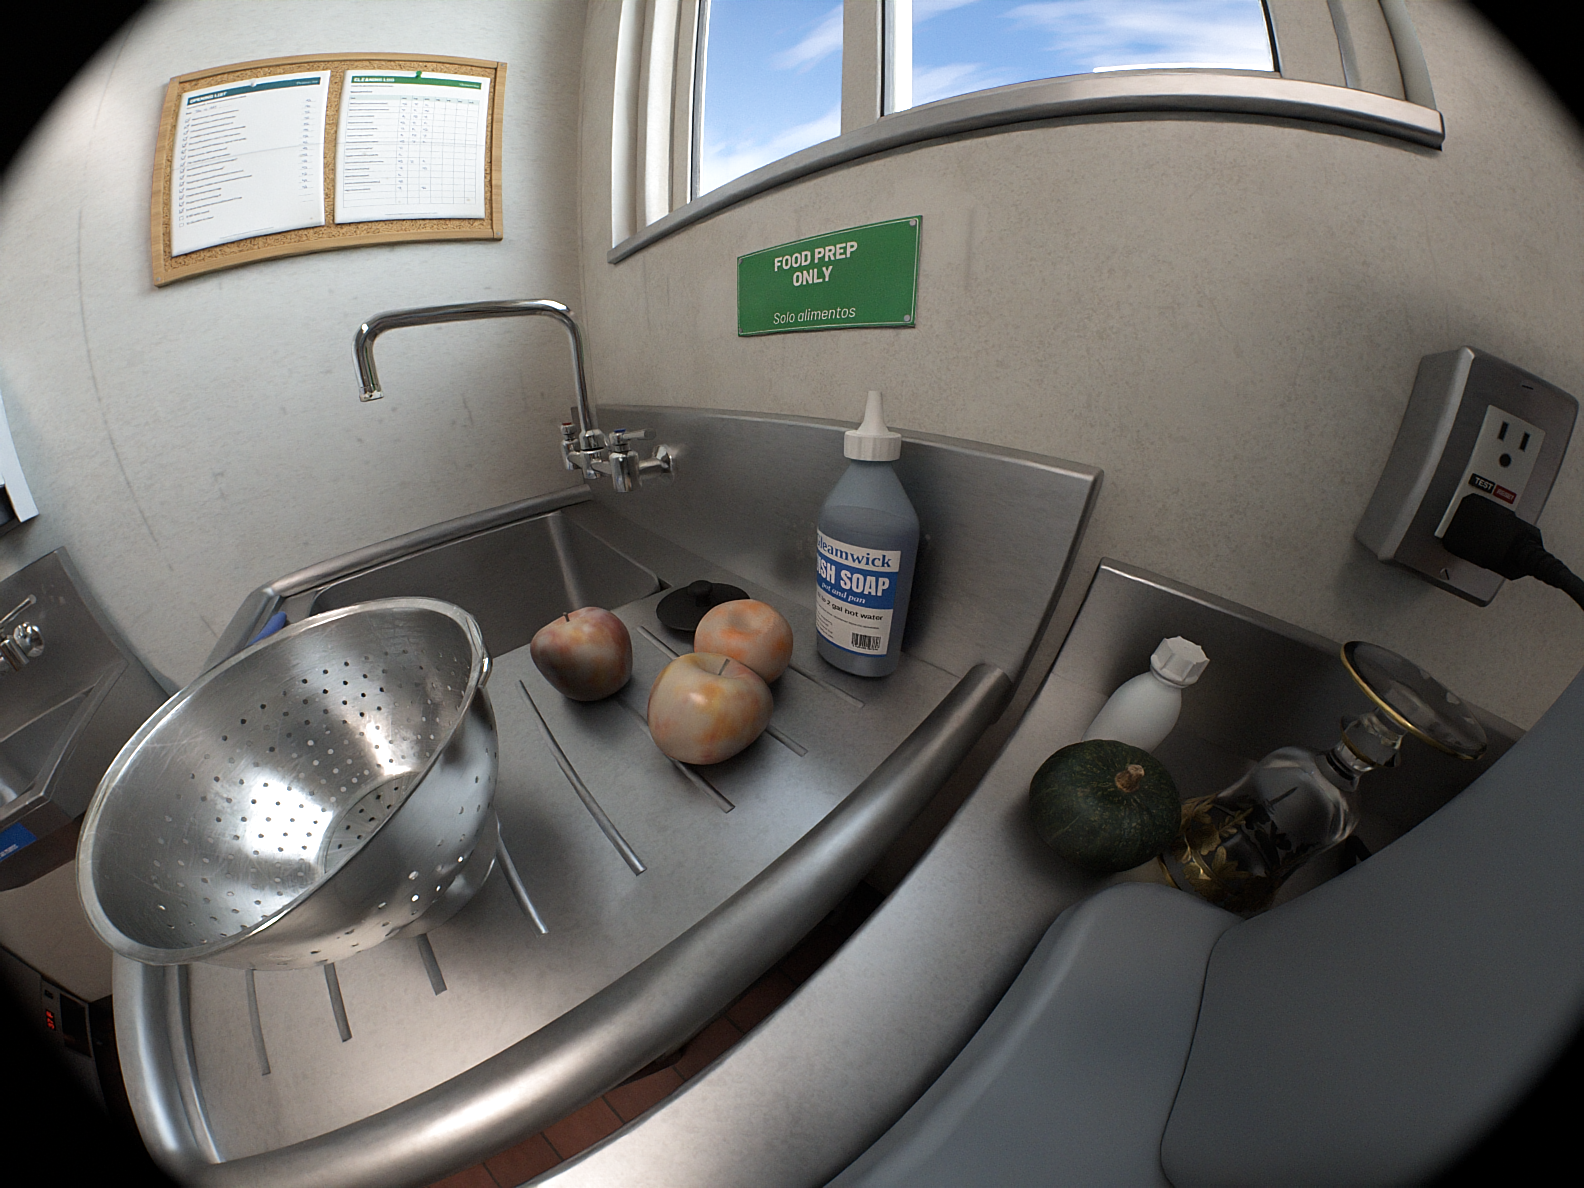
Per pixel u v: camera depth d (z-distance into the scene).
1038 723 0.230
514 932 0.128
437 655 0.192
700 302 0.387
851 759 0.241
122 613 0.180
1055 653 0.289
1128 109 0.101
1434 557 0.078
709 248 0.344
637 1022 0.091
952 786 0.431
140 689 0.192
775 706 0.283
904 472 0.270
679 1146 0.051
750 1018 0.527
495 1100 0.051
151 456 0.184
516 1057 0.069
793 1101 0.069
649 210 0.430
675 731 0.205
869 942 0.124
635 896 0.156
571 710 0.269
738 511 0.417
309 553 0.408
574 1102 0.061
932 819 0.484
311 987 0.066
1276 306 0.115
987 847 0.161
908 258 0.232
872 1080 0.076
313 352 0.316
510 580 0.647
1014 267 0.196
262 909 0.069
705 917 0.138
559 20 0.226
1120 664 0.233
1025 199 0.168
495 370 0.526
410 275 0.364
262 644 0.135
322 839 0.125
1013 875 0.146
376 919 0.070
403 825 0.083
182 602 0.260
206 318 0.181
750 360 0.377
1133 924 0.092
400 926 0.081
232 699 0.114
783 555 0.396
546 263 0.494
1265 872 0.096
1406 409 0.086
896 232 0.227
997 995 0.100
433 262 0.376
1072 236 0.165
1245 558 0.175
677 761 0.235
